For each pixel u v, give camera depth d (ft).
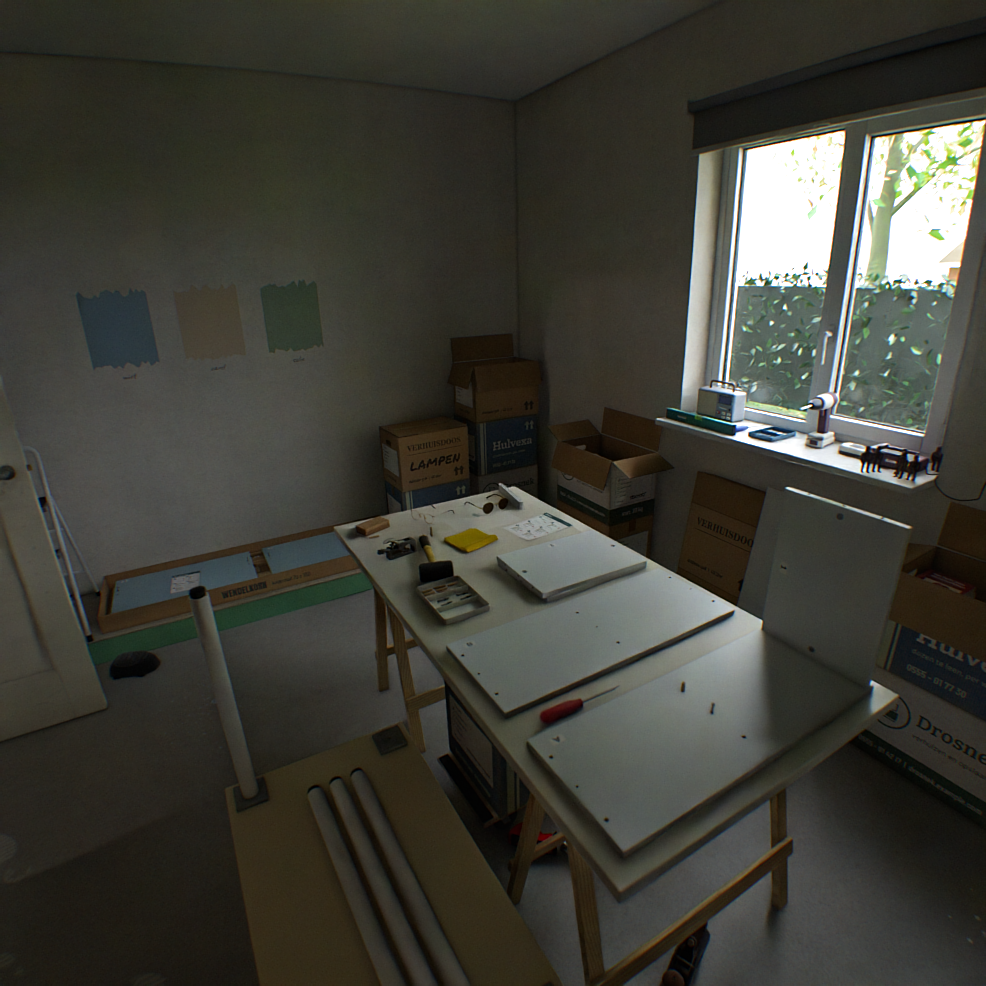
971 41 4.987
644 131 8.825
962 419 5.869
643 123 8.806
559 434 10.815
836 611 3.971
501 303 12.796
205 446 10.607
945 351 6.261
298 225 10.269
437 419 12.378
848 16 5.921
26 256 8.423
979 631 5.024
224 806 5.958
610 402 10.913
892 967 4.227
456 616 4.915
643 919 4.756
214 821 5.778
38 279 8.590
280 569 10.603
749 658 4.256
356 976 3.340
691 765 3.328
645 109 8.708
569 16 7.685
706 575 9.183
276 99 9.470
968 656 5.208
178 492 10.602
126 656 8.144
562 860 5.320
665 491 10.094
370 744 5.181
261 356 10.635
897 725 5.963
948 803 5.593
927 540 6.422
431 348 12.289
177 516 10.716
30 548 6.403
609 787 3.205
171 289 9.572
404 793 4.659
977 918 4.507
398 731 5.278
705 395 9.076
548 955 4.510
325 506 12.155
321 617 9.471
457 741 5.837
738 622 4.800
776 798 4.566
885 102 5.784
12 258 8.340
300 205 10.182
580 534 6.319
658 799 3.113
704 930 4.576
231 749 4.390
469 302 12.406
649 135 8.757
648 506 10.112
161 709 7.399
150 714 7.307
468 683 4.182
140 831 5.646
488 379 11.683
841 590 3.909
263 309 10.405
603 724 3.677
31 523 6.340
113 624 9.055
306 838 4.266
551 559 5.778
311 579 10.586
